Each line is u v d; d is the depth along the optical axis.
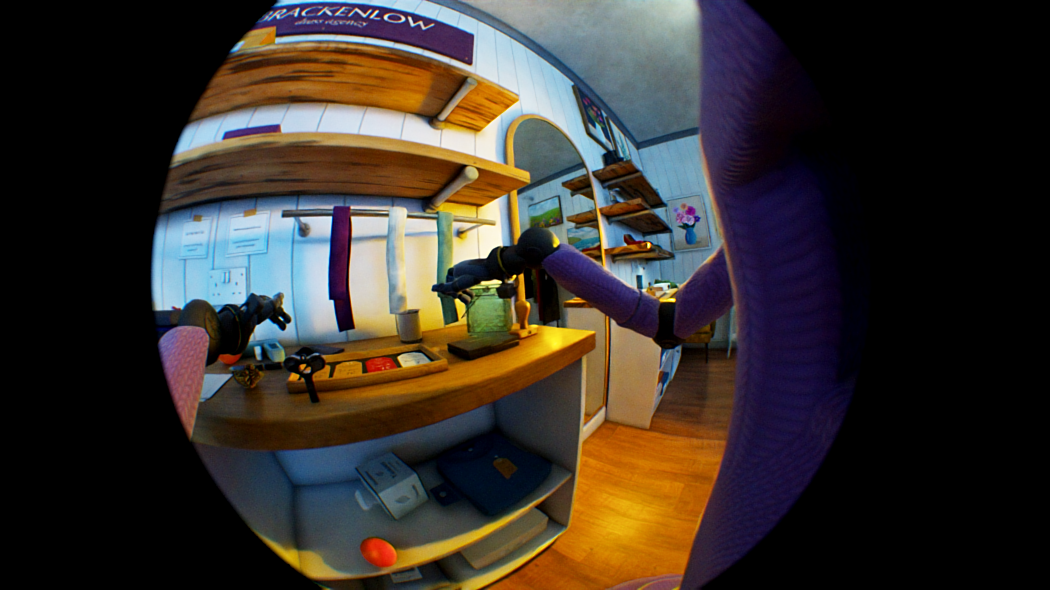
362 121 0.451
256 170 0.183
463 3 0.592
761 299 0.065
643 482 0.625
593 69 1.276
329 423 0.133
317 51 0.162
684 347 2.204
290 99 0.248
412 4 0.436
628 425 1.147
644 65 1.073
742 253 0.077
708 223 1.930
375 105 0.459
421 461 0.496
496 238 0.771
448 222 0.497
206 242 0.137
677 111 1.566
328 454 0.315
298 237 0.359
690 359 1.843
